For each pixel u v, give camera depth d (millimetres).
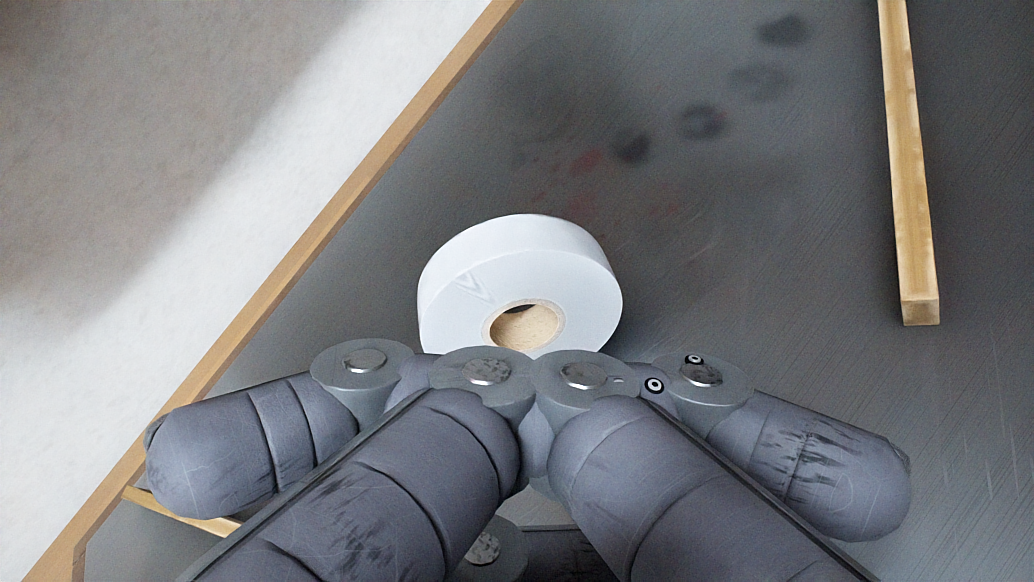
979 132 174
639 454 76
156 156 429
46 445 463
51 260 416
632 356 207
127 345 469
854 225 182
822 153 204
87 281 435
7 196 388
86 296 438
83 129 398
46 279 419
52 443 465
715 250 210
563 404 87
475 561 109
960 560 127
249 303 485
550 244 171
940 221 167
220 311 503
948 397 144
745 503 68
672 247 222
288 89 465
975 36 191
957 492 133
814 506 83
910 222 156
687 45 284
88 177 410
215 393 401
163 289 469
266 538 59
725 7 281
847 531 82
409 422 80
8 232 396
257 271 508
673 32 296
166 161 434
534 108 341
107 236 431
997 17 190
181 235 461
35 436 455
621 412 84
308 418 87
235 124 452
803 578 57
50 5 363
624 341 213
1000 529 126
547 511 195
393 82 514
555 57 359
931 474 138
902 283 149
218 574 55
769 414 91
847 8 232
